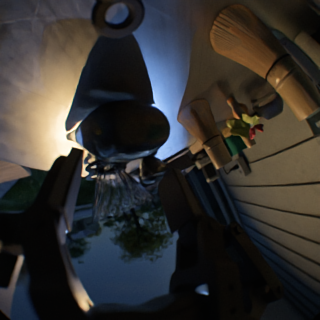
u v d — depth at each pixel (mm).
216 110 259
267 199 562
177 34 79
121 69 93
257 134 486
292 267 319
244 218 982
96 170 205
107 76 92
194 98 183
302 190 294
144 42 77
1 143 70
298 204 325
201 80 148
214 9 60
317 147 203
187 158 527
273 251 560
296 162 308
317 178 222
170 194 77
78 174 56
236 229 54
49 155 140
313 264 168
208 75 143
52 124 102
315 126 80
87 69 77
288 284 310
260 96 292
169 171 84
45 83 65
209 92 182
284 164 375
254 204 735
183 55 103
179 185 71
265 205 601
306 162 261
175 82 136
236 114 209
